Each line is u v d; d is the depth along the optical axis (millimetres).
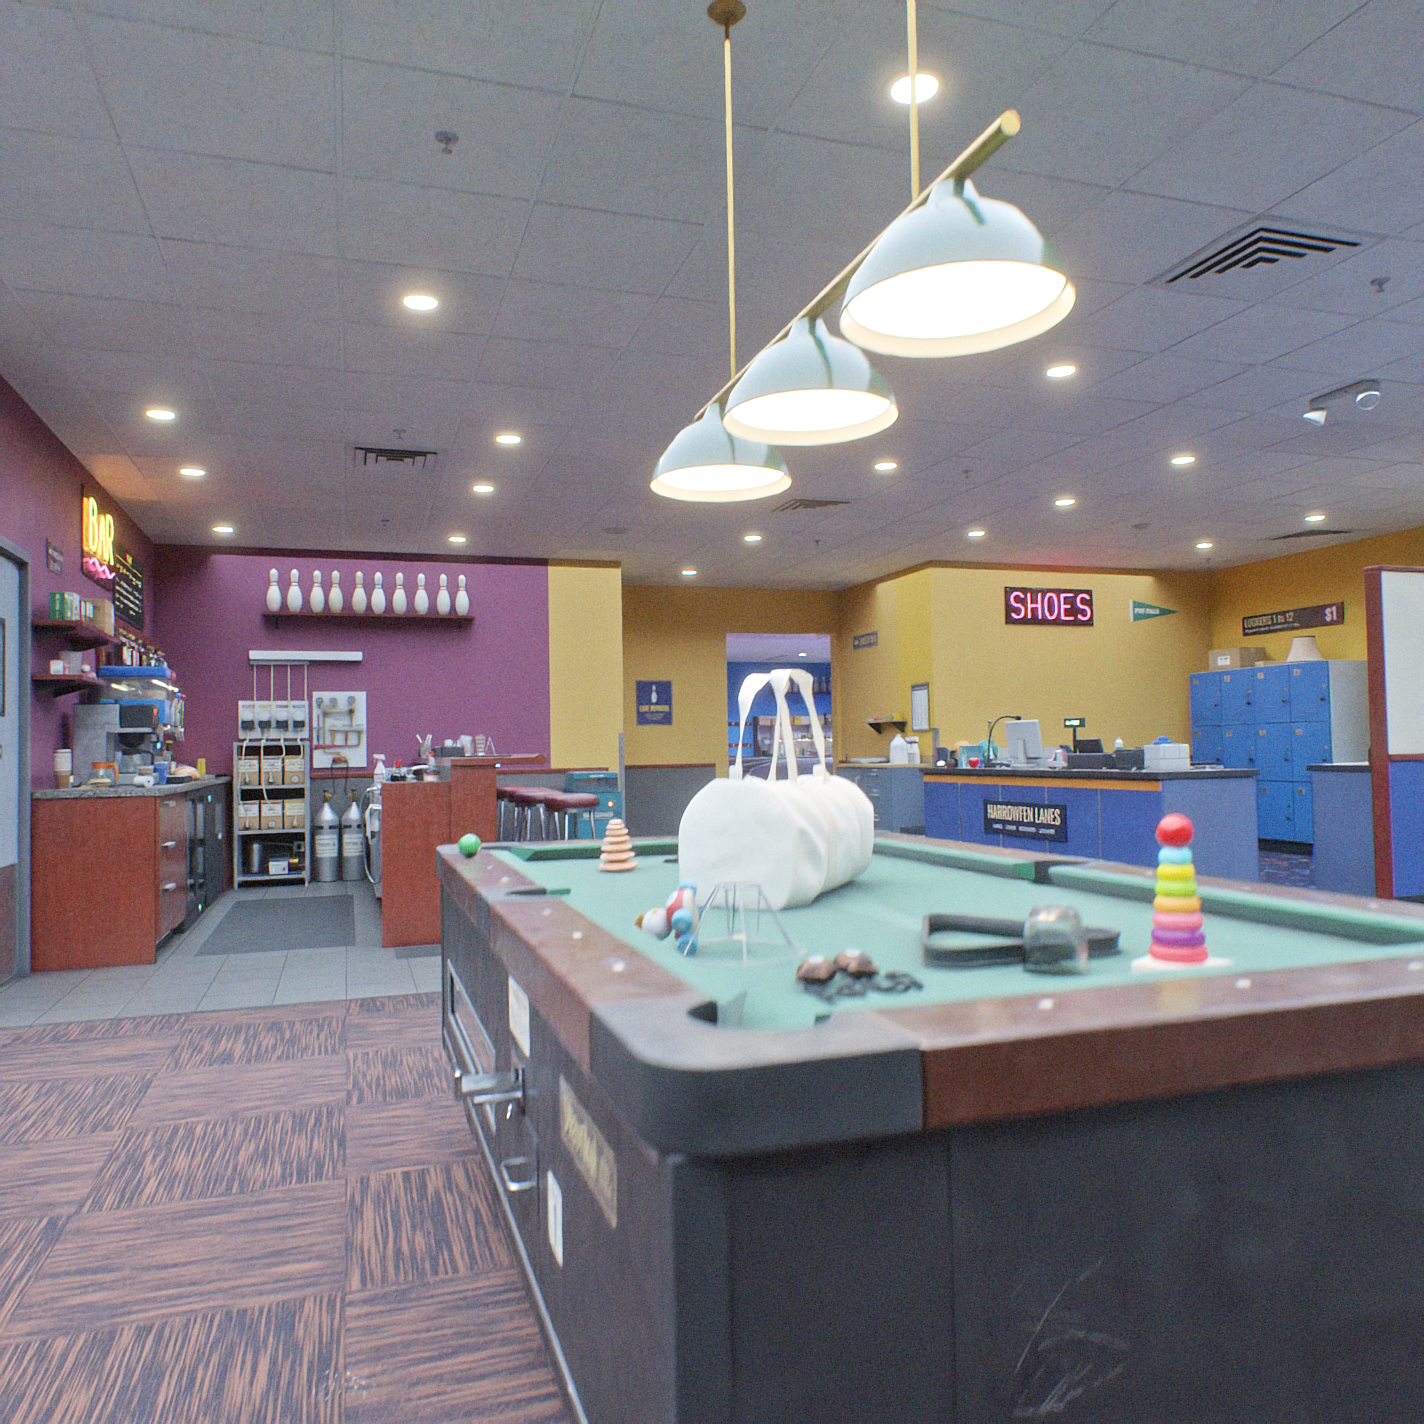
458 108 3086
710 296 4395
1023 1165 996
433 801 6152
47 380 5223
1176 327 4811
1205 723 11133
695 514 8439
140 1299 2148
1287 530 9510
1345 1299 1106
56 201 3560
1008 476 7422
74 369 5086
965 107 3125
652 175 3463
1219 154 3400
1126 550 10353
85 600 6230
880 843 3014
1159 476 7500
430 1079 3573
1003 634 10888
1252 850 6302
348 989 4981
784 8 2694
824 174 3476
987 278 1635
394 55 2848
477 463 6853
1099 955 1532
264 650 9405
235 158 3336
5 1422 1755
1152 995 1115
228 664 9312
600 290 4319
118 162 3334
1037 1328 994
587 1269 1229
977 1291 977
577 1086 1275
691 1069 893
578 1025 1168
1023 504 8293
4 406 5172
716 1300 897
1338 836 6997
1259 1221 1076
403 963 5582
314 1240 2397
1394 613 6709
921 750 10856
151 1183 2736
